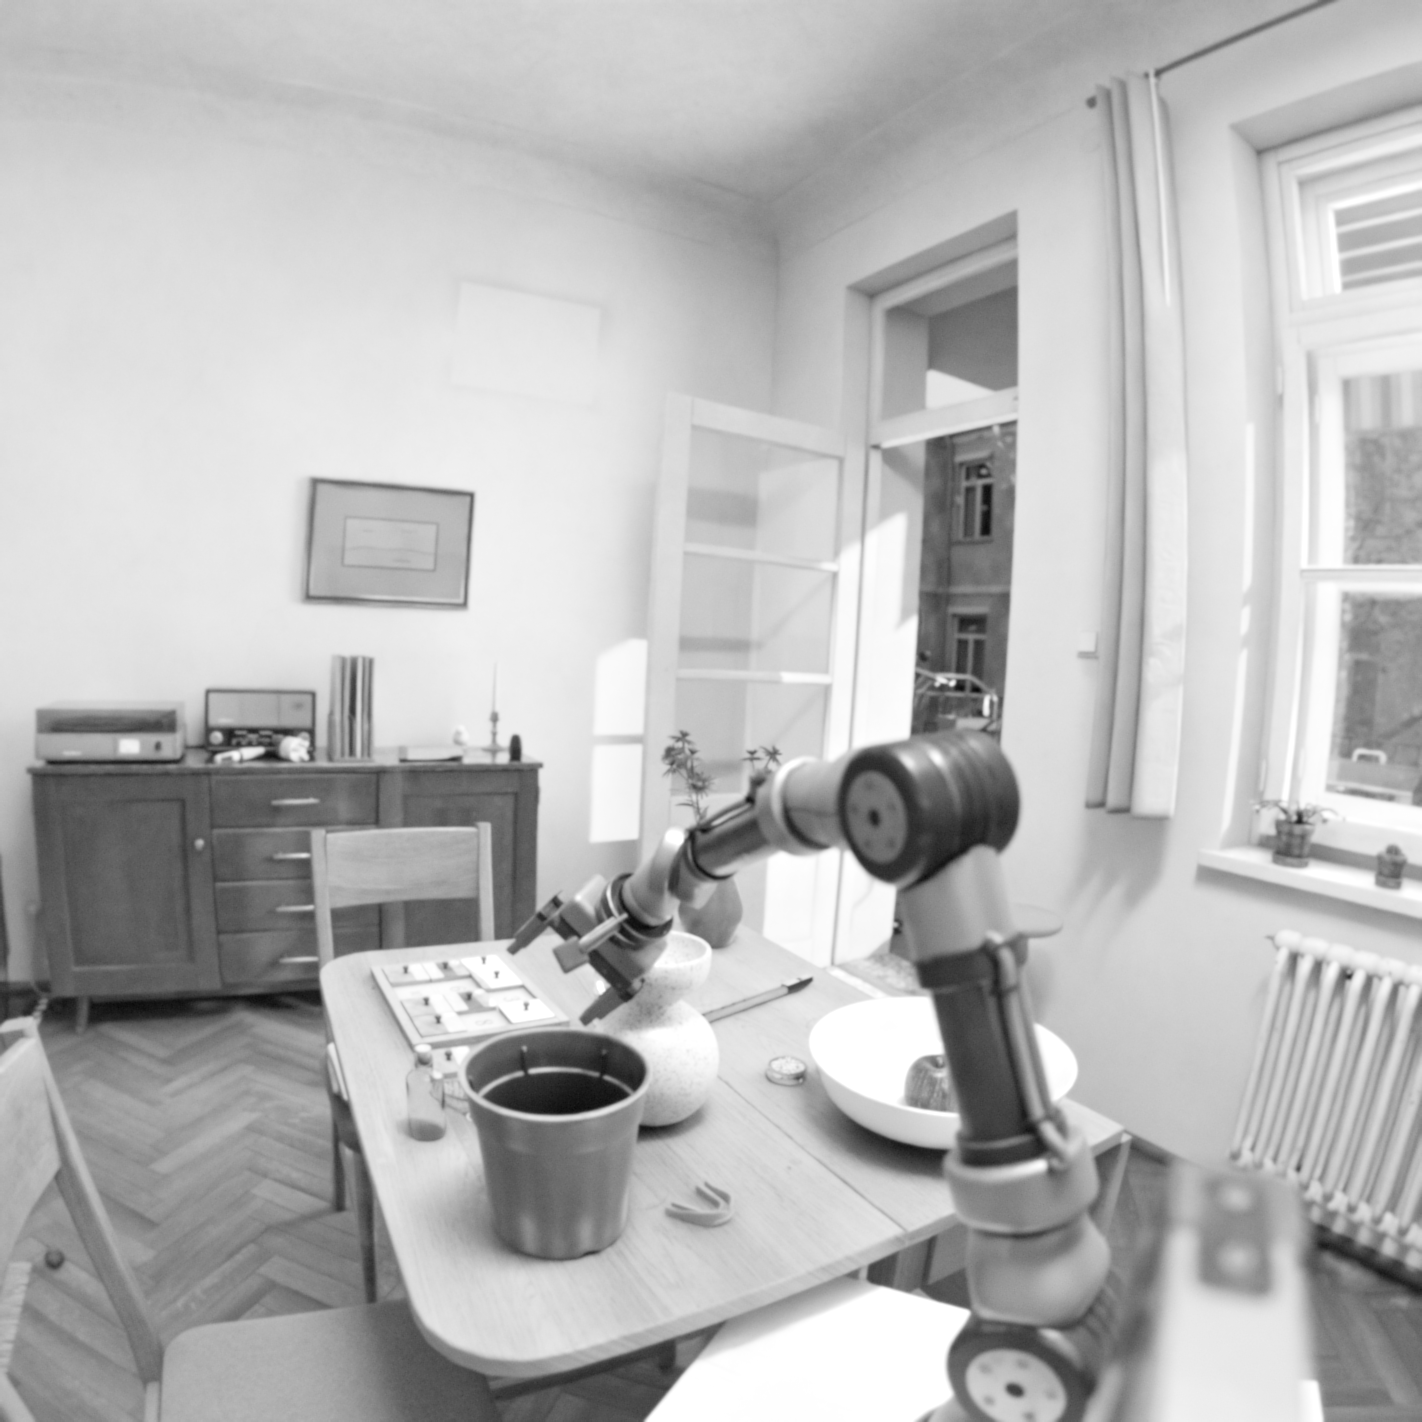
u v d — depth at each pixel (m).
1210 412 1.875
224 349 2.491
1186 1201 0.160
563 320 3.088
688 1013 0.877
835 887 3.328
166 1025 2.321
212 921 2.304
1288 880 1.687
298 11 1.930
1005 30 2.006
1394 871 1.503
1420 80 1.333
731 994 1.250
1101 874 2.191
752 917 3.141
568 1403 1.181
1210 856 1.864
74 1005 2.323
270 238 2.502
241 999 2.597
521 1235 0.633
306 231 2.560
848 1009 1.015
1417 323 1.490
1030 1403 0.347
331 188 2.575
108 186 2.186
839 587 3.177
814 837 0.505
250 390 2.558
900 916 4.141
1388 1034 1.439
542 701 3.234
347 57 2.192
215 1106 1.935
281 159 2.467
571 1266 0.629
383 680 2.920
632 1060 0.723
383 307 2.743
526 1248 0.634
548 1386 1.081
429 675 3.004
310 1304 1.319
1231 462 1.837
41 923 2.370
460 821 2.681
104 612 2.406
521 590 3.143
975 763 0.414
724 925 1.427
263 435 2.603
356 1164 1.241
